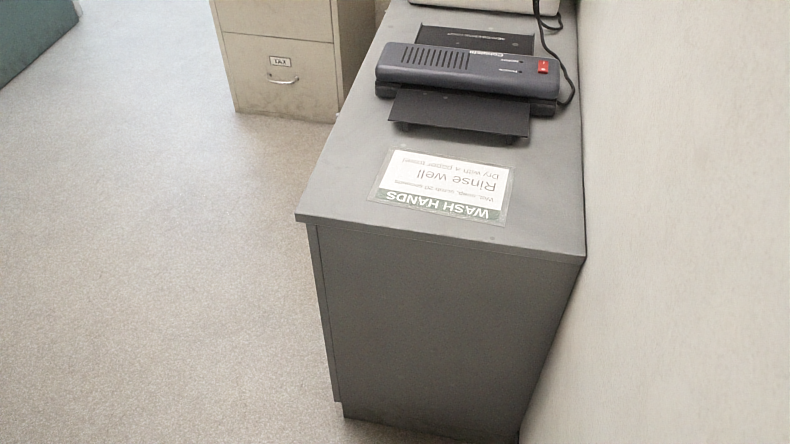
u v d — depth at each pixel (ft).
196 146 7.110
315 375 4.922
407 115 3.335
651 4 2.240
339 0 6.287
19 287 5.577
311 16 6.385
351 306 3.483
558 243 2.774
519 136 3.210
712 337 1.276
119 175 6.728
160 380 4.886
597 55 3.280
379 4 8.088
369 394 4.276
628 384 1.822
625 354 1.901
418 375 3.923
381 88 3.558
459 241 2.822
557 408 2.914
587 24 3.842
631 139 2.239
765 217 1.123
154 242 5.991
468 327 3.392
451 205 2.954
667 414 1.468
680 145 1.670
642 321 1.777
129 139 7.206
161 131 7.322
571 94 3.629
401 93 3.494
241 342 5.149
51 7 8.691
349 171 3.142
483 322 3.325
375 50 4.052
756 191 1.174
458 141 3.329
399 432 4.572
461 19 4.379
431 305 3.309
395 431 4.578
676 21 1.886
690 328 1.404
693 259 1.449
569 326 2.919
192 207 6.356
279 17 6.474
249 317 5.337
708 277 1.344
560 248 2.752
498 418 4.136
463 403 4.080
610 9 3.090
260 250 5.916
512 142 3.323
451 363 3.723
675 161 1.692
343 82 6.966
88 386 4.846
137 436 4.546
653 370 1.616
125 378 4.899
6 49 7.959
